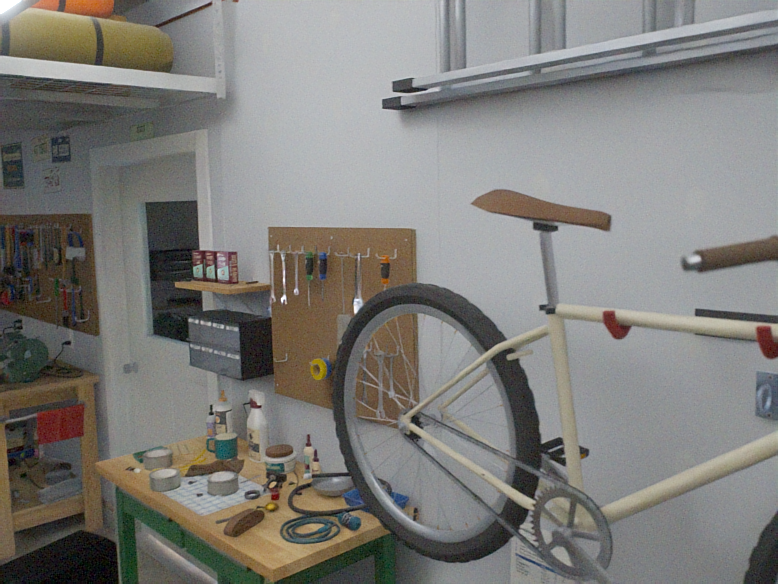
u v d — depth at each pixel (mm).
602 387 1864
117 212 4052
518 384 1564
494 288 2087
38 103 3439
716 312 1632
